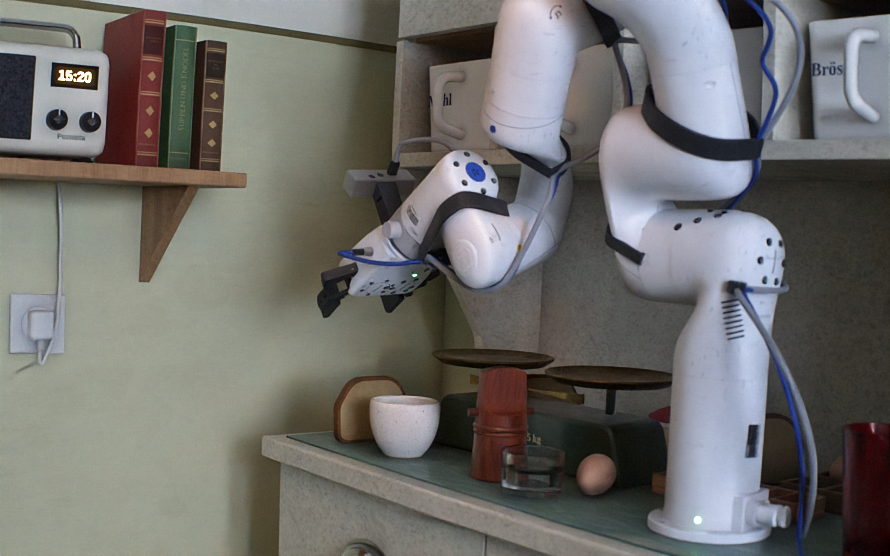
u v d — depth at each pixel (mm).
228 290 1788
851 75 1064
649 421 1384
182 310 1740
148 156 1518
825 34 1139
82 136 1486
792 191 1472
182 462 1751
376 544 1392
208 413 1776
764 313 1091
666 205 1182
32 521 1598
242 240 1799
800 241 1462
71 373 1630
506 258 1248
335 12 1885
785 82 1167
